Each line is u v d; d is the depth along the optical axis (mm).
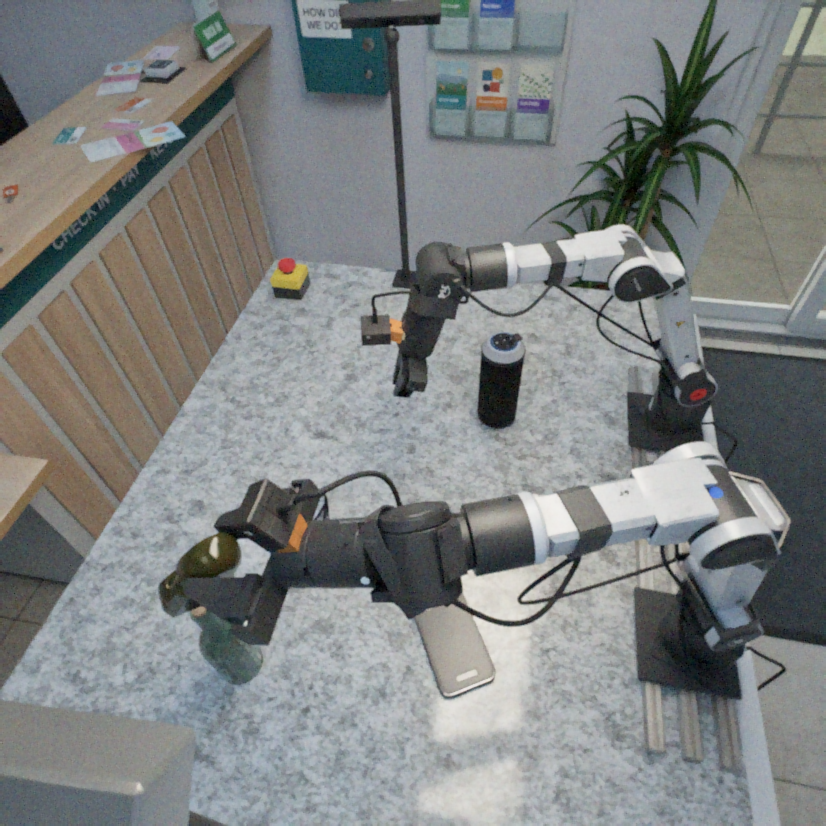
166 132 1346
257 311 1338
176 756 144
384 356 1226
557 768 728
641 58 1719
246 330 1295
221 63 1632
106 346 1548
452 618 842
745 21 1609
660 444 1019
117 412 1610
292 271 1339
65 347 1397
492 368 963
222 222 2024
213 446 1081
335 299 1359
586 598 868
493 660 814
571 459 1036
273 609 480
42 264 1308
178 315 1835
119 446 1652
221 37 1673
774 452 2019
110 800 130
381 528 448
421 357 826
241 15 1846
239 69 1972
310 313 1328
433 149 2044
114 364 1588
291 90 1989
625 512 455
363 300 1353
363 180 2186
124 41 1981
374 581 459
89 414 1505
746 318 2451
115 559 935
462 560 438
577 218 2132
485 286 743
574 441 1062
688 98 1523
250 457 1061
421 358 828
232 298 2179
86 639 853
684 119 1552
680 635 728
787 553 1772
